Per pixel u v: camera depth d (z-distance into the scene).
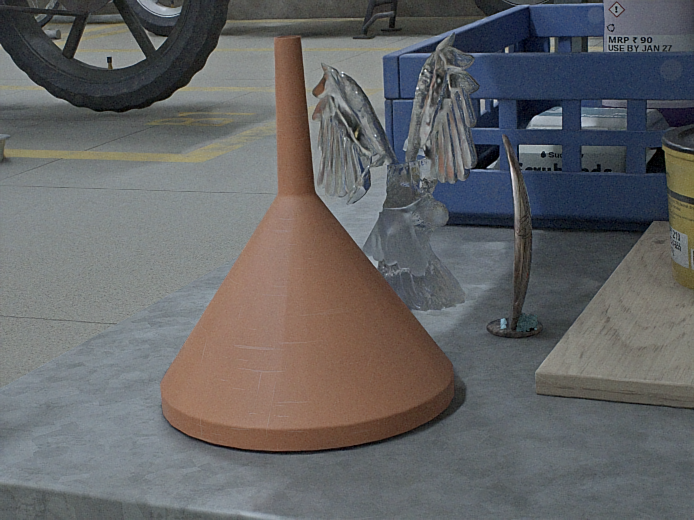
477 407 0.611
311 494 0.530
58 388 0.662
